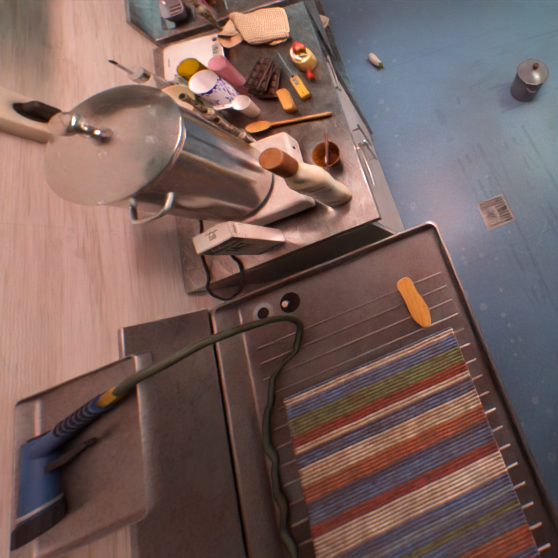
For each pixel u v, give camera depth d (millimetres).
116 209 492
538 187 1533
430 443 556
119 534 347
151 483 289
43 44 483
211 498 450
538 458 1190
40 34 484
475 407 572
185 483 425
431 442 557
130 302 457
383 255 674
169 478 408
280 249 571
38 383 332
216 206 429
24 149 403
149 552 359
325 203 553
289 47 720
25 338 335
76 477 303
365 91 1743
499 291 1385
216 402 520
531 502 532
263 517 511
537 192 1525
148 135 320
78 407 322
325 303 646
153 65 715
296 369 609
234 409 539
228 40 725
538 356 1299
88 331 393
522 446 558
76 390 327
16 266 351
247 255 570
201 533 419
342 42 1858
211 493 453
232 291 674
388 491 537
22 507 271
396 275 660
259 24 705
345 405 579
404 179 1568
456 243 1459
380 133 1656
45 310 361
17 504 285
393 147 1627
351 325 629
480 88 1725
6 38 435
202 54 698
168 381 457
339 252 823
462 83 1739
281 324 636
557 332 1326
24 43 456
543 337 1321
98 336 401
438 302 640
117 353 415
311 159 627
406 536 517
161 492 294
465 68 1770
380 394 583
